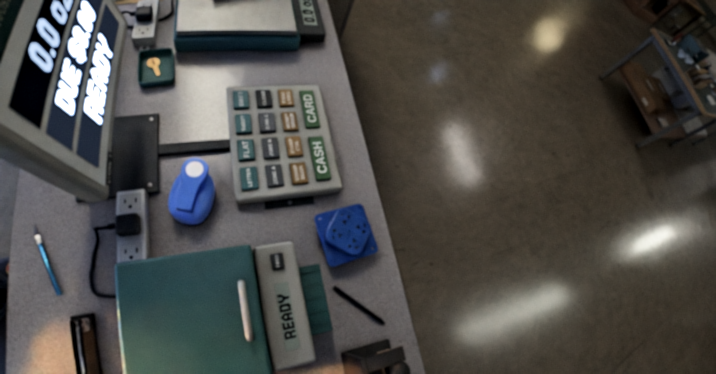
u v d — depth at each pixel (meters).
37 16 0.263
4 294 0.821
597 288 2.041
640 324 2.071
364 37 2.192
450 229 1.826
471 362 1.572
